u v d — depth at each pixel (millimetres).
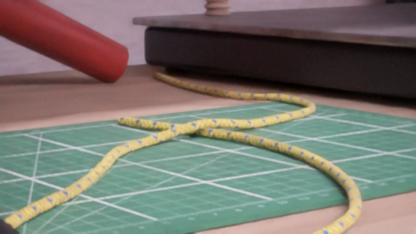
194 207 399
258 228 379
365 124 584
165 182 443
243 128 564
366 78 676
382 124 584
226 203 405
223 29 772
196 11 996
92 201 410
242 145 525
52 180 448
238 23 771
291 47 727
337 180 434
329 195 416
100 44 781
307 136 548
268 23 768
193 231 372
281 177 450
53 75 854
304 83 723
